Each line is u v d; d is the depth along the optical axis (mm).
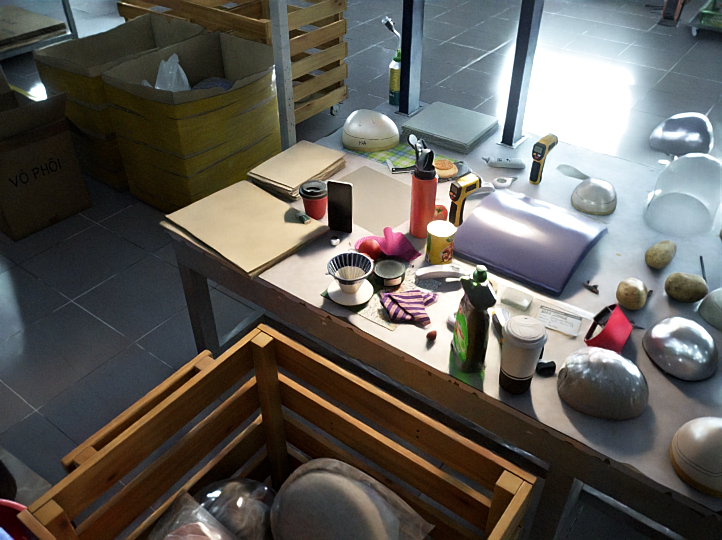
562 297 1671
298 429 1580
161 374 2400
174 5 3764
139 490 1303
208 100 2842
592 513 1948
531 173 2112
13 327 2606
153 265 2931
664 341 1456
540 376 1453
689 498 1210
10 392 2333
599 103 4345
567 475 1400
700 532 1248
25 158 2947
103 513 1242
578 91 4509
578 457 1350
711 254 1818
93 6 6166
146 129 2961
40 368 2426
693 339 1423
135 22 3686
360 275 1659
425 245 1855
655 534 1736
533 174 2108
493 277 1736
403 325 1588
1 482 1601
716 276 1739
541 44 5283
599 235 1827
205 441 1428
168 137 2899
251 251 1788
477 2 6246
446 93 4486
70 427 2208
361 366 2202
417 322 1596
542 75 4746
